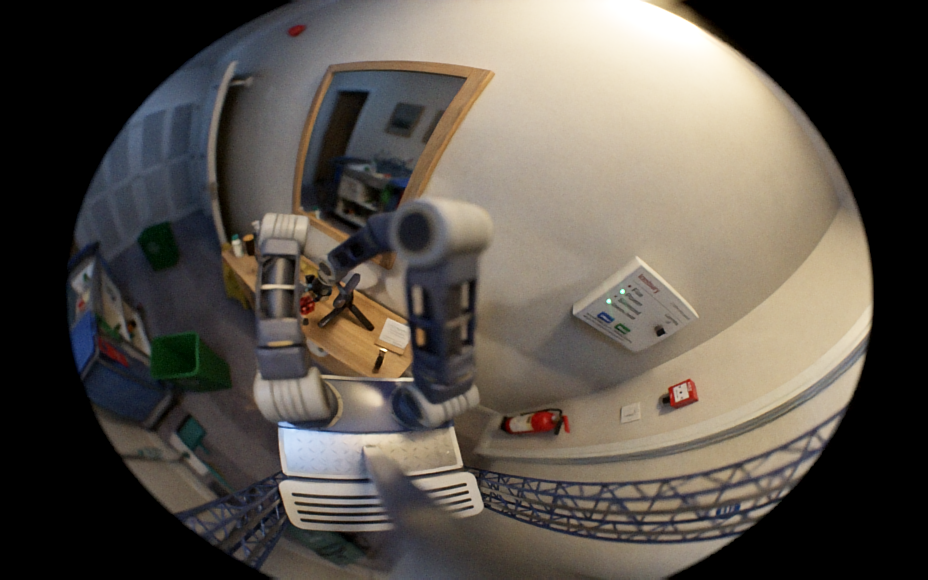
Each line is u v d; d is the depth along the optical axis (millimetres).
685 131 205
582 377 836
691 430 317
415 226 227
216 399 677
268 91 323
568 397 982
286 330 273
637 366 687
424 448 434
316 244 877
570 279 578
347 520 172
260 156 620
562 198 447
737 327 390
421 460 404
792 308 185
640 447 424
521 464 880
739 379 287
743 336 350
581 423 769
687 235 366
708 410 323
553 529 146
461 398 361
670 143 248
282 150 569
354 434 394
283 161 610
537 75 243
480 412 1491
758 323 308
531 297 666
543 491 217
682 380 497
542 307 675
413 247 238
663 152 272
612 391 774
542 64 213
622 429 563
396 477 124
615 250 477
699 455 250
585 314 558
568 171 398
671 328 472
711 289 405
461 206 239
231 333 1040
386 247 288
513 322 761
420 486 100
